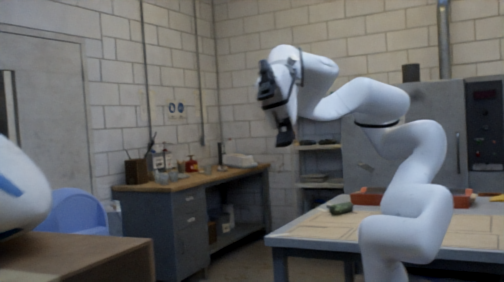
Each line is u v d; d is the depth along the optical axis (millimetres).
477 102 3513
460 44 4374
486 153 3509
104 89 4007
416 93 3654
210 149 5444
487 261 1565
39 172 886
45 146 3468
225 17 5513
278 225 5388
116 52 4149
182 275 3845
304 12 5058
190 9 5180
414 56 4570
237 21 5443
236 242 5403
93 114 3889
